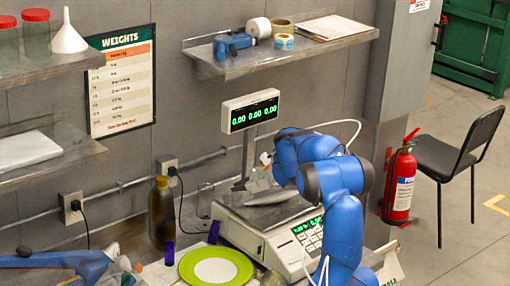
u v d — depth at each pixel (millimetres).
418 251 4502
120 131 2696
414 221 4801
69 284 2494
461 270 4351
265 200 2826
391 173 3850
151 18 2617
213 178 3125
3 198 2480
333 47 2938
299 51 2813
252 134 2902
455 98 6666
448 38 6954
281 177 2538
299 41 2905
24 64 2111
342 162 2056
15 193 2505
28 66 2099
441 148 4664
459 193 5153
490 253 4522
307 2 3119
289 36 2814
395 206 3932
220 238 2909
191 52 2734
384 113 3601
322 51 2902
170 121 2850
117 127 2685
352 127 3656
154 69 2695
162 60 2717
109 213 2813
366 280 2120
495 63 6656
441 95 6712
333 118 3528
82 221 2740
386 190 3942
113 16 2509
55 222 2659
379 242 4235
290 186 2977
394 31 3414
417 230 4708
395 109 3652
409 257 4441
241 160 3201
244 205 2818
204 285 2611
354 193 2063
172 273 2691
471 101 6624
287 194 2855
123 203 2841
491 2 6534
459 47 6890
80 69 2174
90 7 2438
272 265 2697
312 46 2861
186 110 2884
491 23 6542
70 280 2506
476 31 6716
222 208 2848
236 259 2760
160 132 2836
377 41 3479
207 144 3028
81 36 2455
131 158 2787
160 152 2873
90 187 2707
